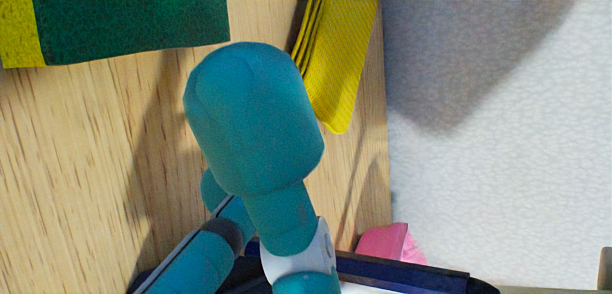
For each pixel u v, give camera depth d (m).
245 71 0.088
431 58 0.424
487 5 0.391
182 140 0.215
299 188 0.100
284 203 0.098
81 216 0.173
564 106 0.389
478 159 0.434
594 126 0.384
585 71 0.374
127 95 0.187
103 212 0.181
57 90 0.162
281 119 0.091
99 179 0.179
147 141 0.198
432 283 0.217
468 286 0.211
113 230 0.186
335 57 0.291
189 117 0.095
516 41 0.390
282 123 0.092
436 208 0.467
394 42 0.433
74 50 0.140
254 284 0.197
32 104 0.155
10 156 0.150
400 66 0.438
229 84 0.087
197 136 0.097
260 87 0.089
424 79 0.432
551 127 0.399
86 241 0.176
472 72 0.412
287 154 0.094
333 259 0.111
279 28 0.277
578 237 0.417
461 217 0.459
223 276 0.127
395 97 0.449
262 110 0.089
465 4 0.398
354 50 0.314
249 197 0.098
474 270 0.471
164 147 0.206
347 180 0.374
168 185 0.209
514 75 0.398
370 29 0.335
